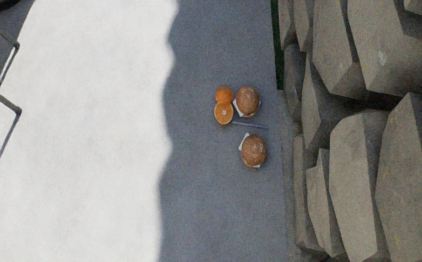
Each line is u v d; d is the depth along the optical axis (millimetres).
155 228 820
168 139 895
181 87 945
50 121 919
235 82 947
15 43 982
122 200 844
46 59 988
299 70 821
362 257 418
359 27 431
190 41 994
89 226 823
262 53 976
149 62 973
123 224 824
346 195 457
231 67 963
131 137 899
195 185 853
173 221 825
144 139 896
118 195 848
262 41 990
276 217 824
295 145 808
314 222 653
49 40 1012
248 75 954
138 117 917
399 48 348
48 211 835
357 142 451
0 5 1017
